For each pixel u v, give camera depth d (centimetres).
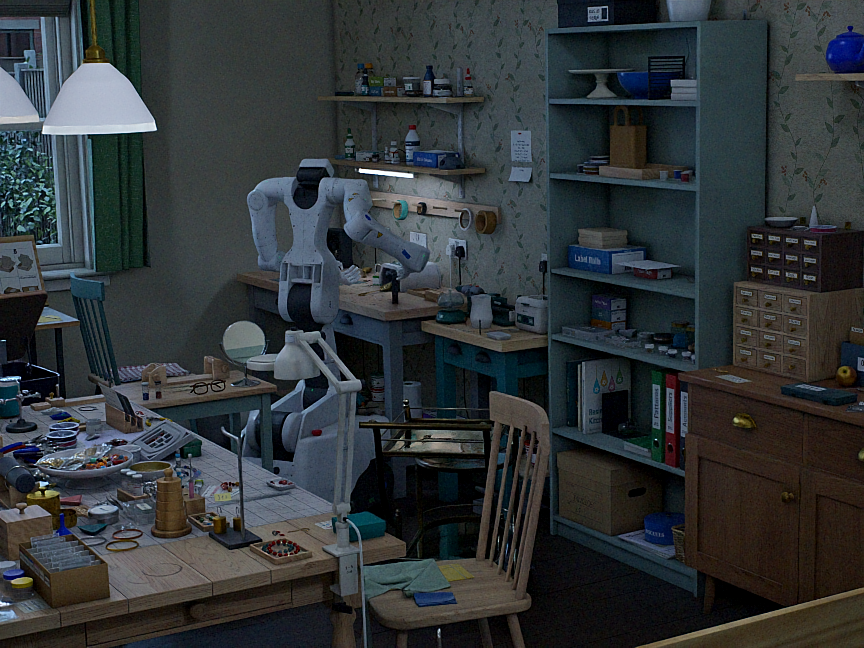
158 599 312.7
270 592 335.0
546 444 380.6
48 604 306.7
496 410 416.2
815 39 485.3
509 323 612.5
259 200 619.9
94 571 307.8
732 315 509.5
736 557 479.3
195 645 486.6
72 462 392.0
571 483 577.8
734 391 469.2
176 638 492.8
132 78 699.7
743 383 473.1
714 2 523.8
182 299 745.1
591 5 538.2
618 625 494.9
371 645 390.4
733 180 501.8
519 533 535.6
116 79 338.6
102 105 334.3
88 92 335.0
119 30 691.7
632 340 551.3
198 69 733.5
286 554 330.7
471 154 667.8
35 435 448.4
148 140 725.7
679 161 544.6
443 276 699.4
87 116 333.0
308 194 612.2
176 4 723.7
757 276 494.0
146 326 737.6
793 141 498.4
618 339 551.8
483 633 424.2
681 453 518.8
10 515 337.7
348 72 757.6
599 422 574.8
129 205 708.4
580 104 569.6
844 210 482.4
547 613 507.3
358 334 656.9
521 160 634.9
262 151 755.9
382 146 735.8
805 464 450.2
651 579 537.7
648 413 575.4
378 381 730.9
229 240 753.4
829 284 471.9
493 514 480.3
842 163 481.0
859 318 479.6
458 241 683.2
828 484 440.2
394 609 384.0
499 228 654.8
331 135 773.7
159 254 736.1
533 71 620.7
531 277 637.8
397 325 632.9
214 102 739.8
